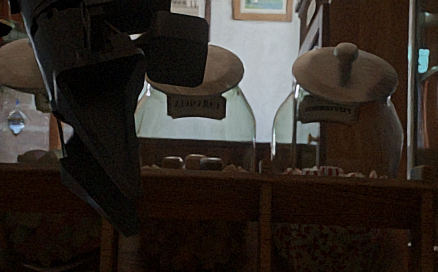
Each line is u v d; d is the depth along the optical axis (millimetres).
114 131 420
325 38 1769
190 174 661
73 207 682
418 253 665
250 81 5576
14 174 664
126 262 766
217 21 5624
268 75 5579
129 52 419
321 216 678
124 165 411
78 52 412
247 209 676
